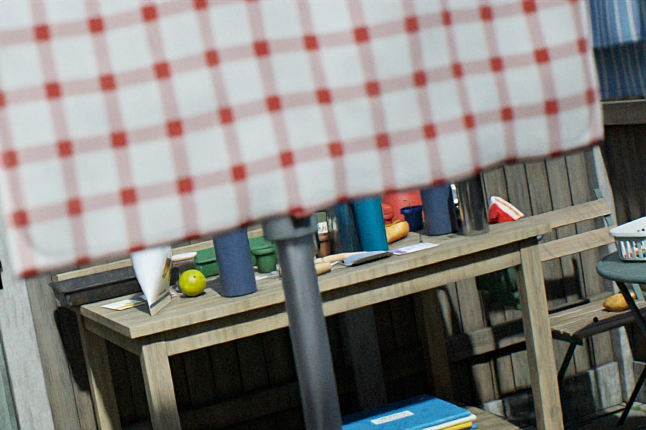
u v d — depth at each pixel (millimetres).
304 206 813
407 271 3277
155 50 796
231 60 806
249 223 809
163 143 798
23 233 775
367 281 3253
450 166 836
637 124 4000
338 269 3303
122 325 3147
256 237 3867
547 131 860
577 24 860
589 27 1816
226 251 3207
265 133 810
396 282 3270
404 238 3578
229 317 3175
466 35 850
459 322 4127
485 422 3652
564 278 4204
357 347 3986
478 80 850
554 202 4200
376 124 826
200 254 3822
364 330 3992
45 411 3780
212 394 3947
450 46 843
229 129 802
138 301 3404
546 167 4197
